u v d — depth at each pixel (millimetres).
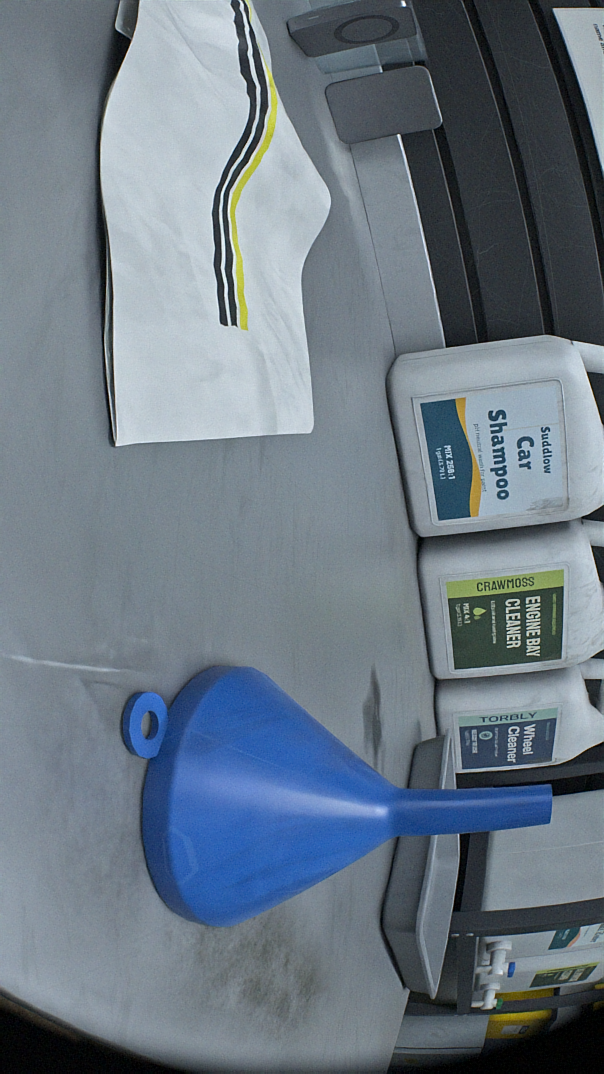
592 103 466
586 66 450
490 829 126
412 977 367
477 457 518
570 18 430
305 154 240
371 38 395
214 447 191
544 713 599
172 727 135
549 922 482
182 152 174
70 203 127
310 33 374
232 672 161
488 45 479
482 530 558
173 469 165
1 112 100
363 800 135
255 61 201
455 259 581
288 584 239
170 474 163
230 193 211
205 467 183
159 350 157
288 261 278
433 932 485
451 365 508
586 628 553
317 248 356
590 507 512
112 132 140
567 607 547
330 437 328
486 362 497
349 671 311
